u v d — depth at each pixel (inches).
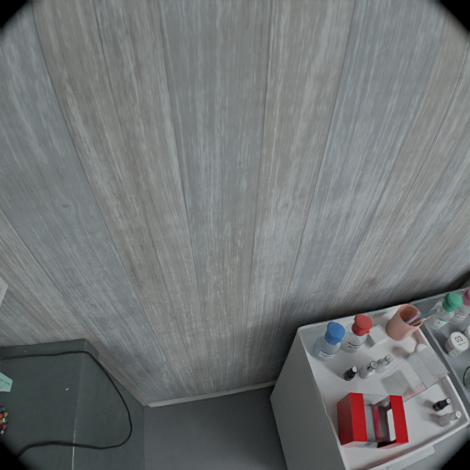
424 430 22.61
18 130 13.39
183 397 51.26
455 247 31.07
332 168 19.33
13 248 18.81
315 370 27.44
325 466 25.14
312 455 28.94
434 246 29.76
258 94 14.79
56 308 24.71
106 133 14.67
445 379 25.38
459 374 26.17
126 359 34.88
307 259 26.53
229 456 45.51
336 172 19.65
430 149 19.65
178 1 11.07
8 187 15.50
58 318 25.89
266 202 20.42
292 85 14.75
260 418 50.20
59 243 19.39
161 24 11.60
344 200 21.81
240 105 15.05
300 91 15.06
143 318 28.50
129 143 15.35
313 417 27.69
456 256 32.79
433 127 18.25
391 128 17.78
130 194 17.73
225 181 18.42
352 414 20.95
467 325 30.34
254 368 46.14
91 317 26.72
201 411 51.06
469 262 35.04
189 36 12.19
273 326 35.66
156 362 37.10
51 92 12.55
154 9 11.11
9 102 12.30
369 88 15.54
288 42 13.12
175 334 32.24
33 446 20.76
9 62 11.02
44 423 22.72
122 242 20.52
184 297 27.15
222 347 37.36
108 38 11.53
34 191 16.11
